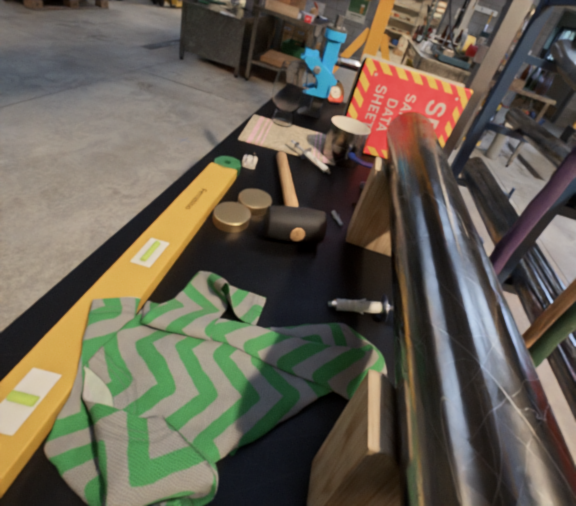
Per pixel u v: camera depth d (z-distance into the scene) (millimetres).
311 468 313
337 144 837
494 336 222
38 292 1162
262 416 326
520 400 187
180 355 351
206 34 3634
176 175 1949
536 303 1101
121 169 1851
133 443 266
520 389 193
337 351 395
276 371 372
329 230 626
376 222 580
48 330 348
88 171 1760
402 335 255
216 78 3590
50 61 2759
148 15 5152
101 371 315
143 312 382
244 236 547
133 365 331
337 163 859
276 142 866
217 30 3598
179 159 2096
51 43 3091
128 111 2427
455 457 168
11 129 1870
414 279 285
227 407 328
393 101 894
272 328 411
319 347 395
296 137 929
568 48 1581
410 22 10828
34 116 2038
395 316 284
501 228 1457
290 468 309
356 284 529
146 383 318
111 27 4061
